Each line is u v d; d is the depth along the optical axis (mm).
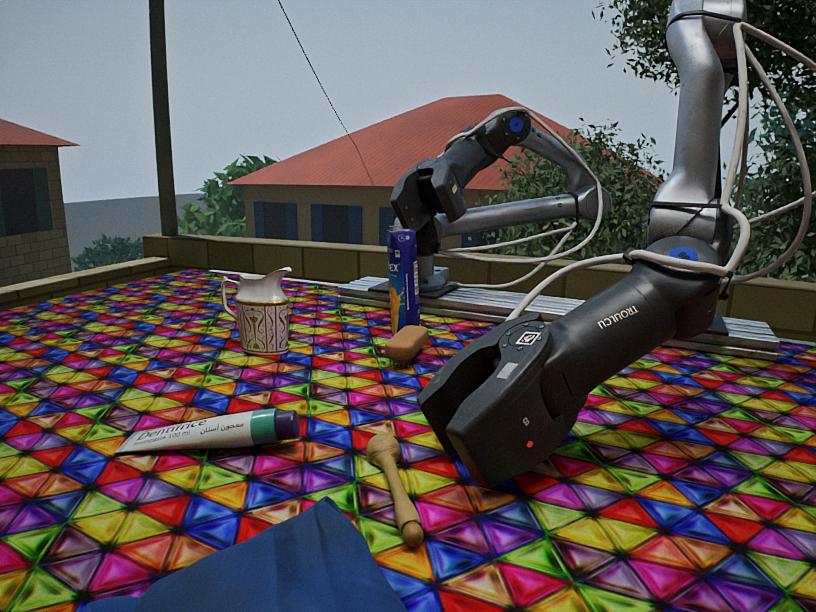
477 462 384
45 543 335
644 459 453
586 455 462
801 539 338
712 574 313
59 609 281
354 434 500
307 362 688
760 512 371
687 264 400
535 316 436
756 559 323
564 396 408
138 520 366
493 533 360
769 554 326
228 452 464
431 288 940
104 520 364
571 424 423
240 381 623
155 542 344
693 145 453
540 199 982
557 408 411
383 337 794
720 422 519
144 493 399
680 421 523
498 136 911
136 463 441
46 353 708
